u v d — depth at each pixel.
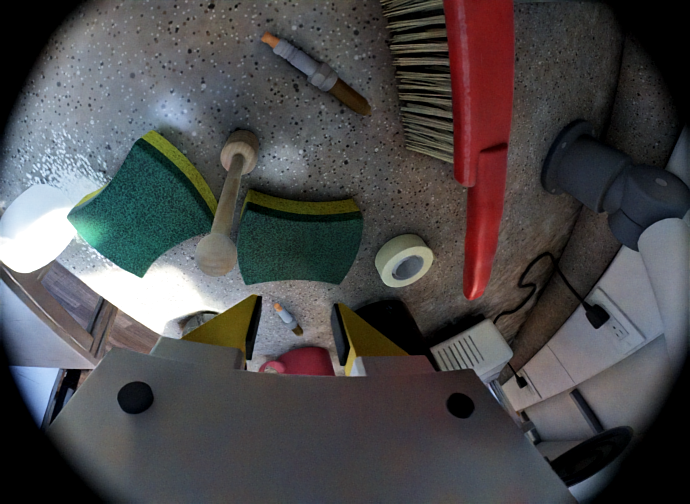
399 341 0.244
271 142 0.148
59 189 0.112
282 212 0.160
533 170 0.228
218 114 0.127
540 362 0.541
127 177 0.107
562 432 0.540
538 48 0.141
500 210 0.142
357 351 0.074
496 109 0.105
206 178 0.149
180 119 0.121
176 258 0.180
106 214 0.114
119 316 1.332
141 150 0.102
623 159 0.157
